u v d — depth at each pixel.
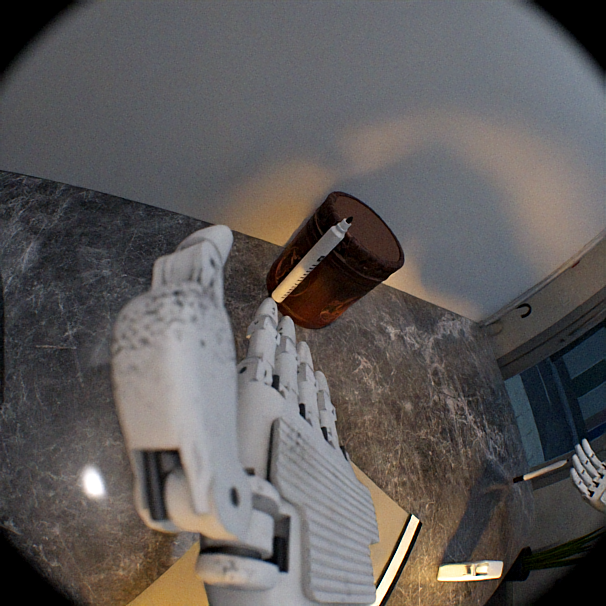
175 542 0.153
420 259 0.512
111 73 0.171
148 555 0.134
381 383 0.396
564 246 0.541
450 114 0.269
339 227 0.247
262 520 0.050
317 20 0.173
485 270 0.580
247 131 0.272
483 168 0.341
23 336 0.161
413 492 0.313
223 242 0.080
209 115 0.246
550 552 0.802
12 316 0.160
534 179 0.357
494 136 0.292
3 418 0.118
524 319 1.825
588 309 1.346
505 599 0.946
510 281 0.646
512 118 0.263
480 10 0.141
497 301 0.735
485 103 0.250
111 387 0.197
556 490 1.177
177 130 0.251
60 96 0.163
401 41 0.193
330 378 0.347
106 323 0.222
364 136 0.295
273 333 0.154
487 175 0.353
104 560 0.110
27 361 0.155
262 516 0.051
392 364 0.436
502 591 0.996
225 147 0.283
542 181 0.359
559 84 0.195
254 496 0.055
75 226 0.243
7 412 0.123
